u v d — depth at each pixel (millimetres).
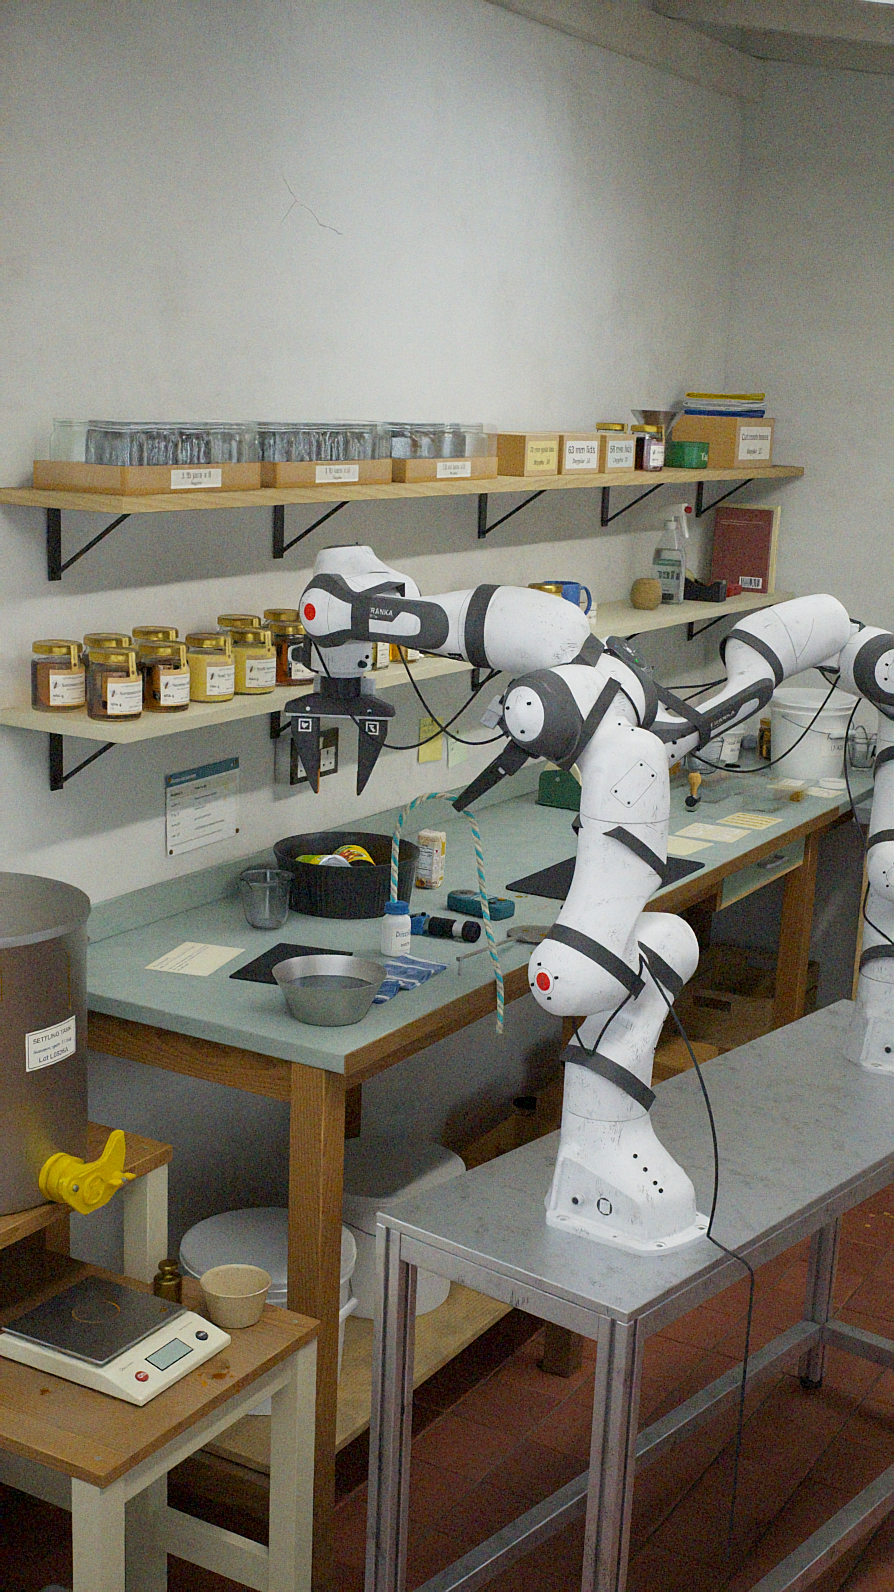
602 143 4083
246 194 3050
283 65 3081
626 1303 2189
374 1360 2452
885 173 4563
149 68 2804
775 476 4631
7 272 2618
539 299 3946
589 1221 2377
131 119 2787
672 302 4518
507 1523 3027
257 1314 2506
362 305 3386
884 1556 2978
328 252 3271
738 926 5142
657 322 4462
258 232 3093
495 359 3827
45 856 2879
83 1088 2463
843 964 5009
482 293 3741
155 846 3111
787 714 4473
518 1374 3488
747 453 4536
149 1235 2603
